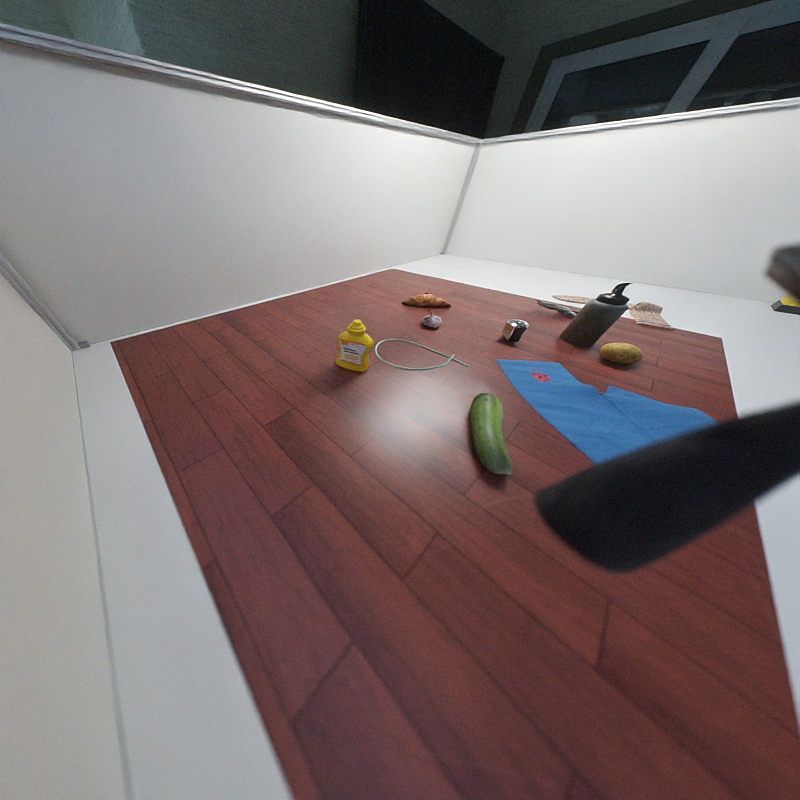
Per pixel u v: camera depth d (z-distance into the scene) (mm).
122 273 666
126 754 187
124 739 193
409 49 1670
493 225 1428
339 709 203
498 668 219
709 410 474
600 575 272
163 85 538
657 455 148
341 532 308
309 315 859
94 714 185
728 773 179
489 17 2181
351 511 329
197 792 175
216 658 226
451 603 254
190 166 637
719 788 175
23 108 450
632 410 465
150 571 279
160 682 215
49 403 394
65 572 235
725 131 846
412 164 1104
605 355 598
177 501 341
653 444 157
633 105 4950
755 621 242
